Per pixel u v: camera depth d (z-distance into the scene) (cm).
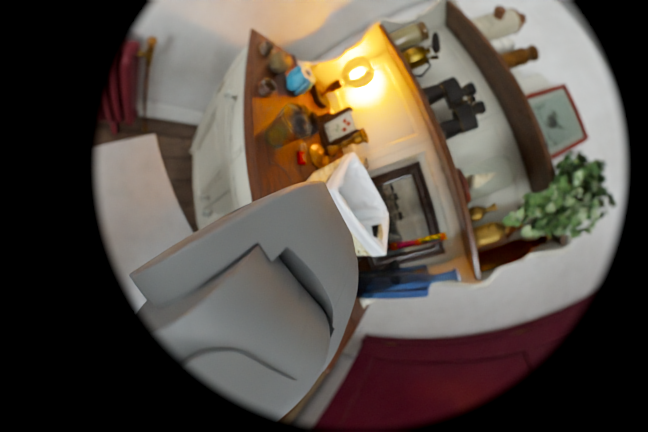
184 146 69.8
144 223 10.9
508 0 34.6
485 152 43.0
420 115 51.8
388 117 57.5
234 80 38.4
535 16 30.0
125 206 8.7
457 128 37.9
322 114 54.3
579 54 22.7
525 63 28.4
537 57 25.7
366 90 61.6
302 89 44.2
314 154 44.5
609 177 19.5
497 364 21.1
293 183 35.2
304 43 65.1
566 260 26.9
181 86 50.1
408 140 53.5
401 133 55.4
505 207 39.3
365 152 61.1
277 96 38.5
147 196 12.4
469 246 32.4
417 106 52.4
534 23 31.1
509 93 32.1
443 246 44.9
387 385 29.2
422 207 49.2
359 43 50.6
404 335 52.8
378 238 37.7
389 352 45.8
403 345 48.3
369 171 59.7
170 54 33.0
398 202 52.1
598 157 22.8
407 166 50.5
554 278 28.1
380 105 59.0
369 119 60.8
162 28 22.1
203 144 53.0
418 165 49.6
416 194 50.7
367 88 61.5
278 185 31.0
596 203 14.4
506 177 39.6
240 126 32.7
